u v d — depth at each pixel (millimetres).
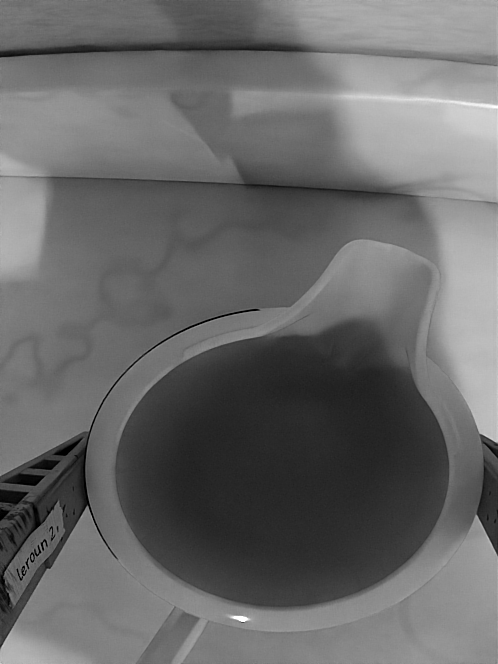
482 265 201
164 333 209
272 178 214
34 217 234
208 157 202
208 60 162
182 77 161
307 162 197
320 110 162
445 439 107
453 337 194
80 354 211
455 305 198
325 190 219
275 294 208
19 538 88
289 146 187
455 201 210
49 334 216
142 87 163
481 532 171
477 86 147
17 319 220
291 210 218
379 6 140
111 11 156
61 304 219
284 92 156
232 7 149
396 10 141
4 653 176
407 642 161
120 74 165
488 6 132
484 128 156
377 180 203
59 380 209
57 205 234
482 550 168
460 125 157
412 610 165
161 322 211
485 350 191
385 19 145
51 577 185
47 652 175
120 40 171
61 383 209
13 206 237
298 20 152
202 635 172
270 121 172
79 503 115
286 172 207
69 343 213
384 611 166
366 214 213
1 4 155
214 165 208
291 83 155
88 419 203
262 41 164
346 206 216
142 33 166
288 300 207
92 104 173
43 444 202
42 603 182
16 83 171
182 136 189
